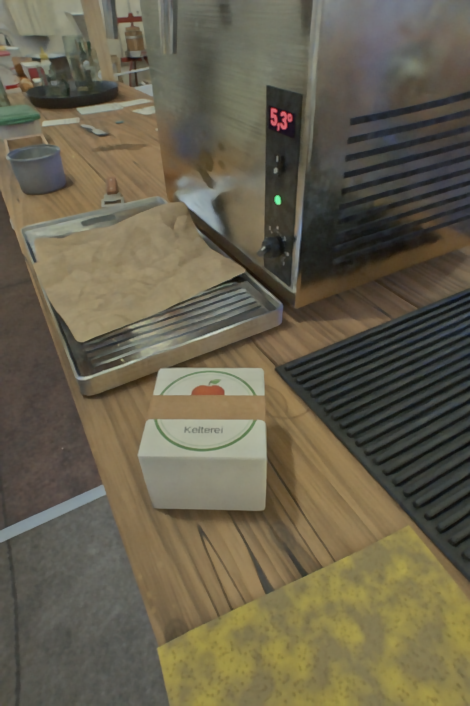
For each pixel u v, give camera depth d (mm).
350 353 489
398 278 611
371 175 466
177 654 277
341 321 541
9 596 1207
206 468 315
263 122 457
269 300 549
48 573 1246
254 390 353
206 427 326
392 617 289
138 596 1187
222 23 463
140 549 334
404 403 421
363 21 366
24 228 734
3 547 1312
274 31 394
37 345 2055
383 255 551
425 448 380
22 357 1992
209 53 507
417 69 417
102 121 1420
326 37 358
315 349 503
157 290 554
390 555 318
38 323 2191
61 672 1074
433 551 322
